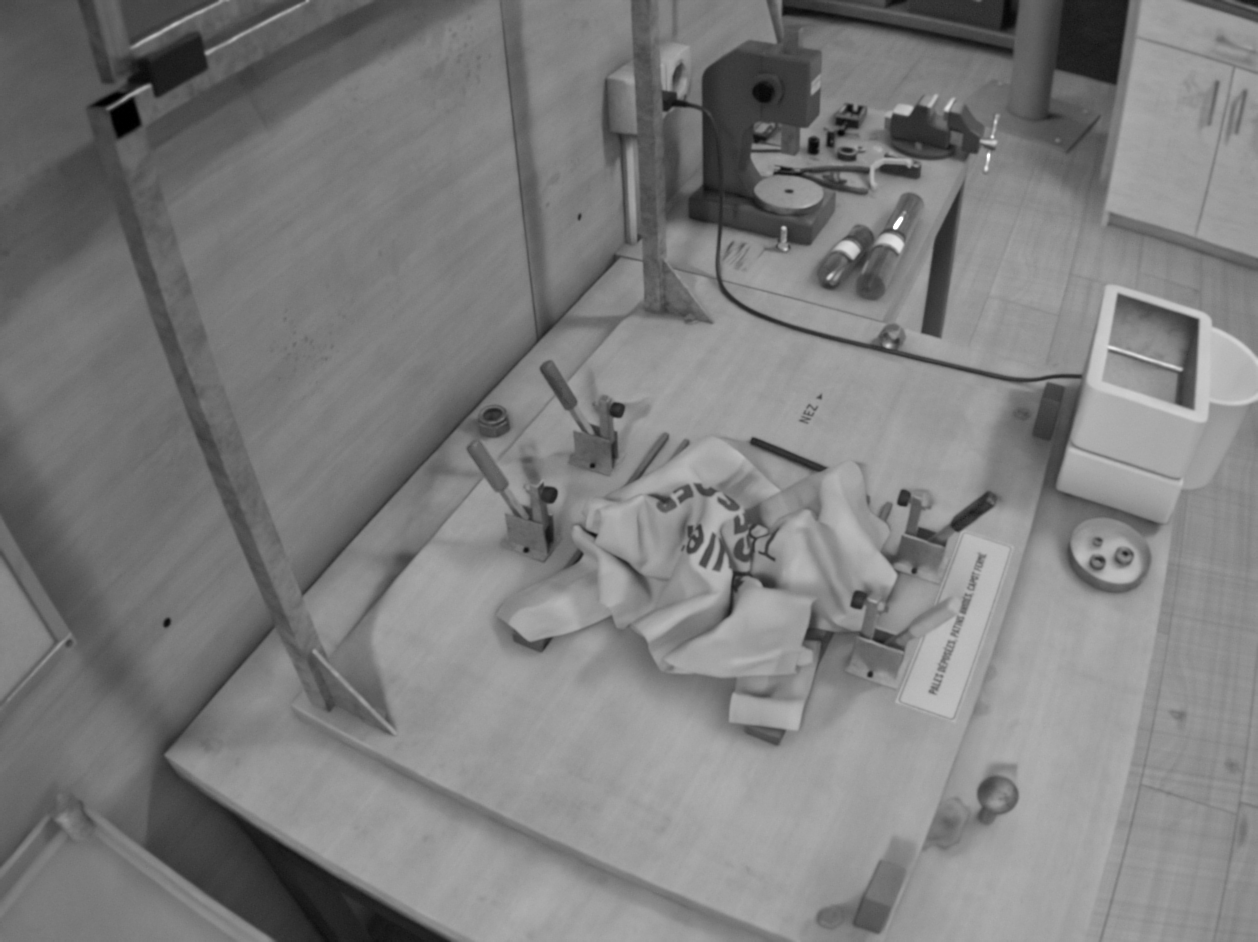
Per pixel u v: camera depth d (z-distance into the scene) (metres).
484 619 0.841
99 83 0.554
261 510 0.642
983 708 0.766
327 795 0.742
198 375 0.557
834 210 1.327
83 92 0.545
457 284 0.993
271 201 0.732
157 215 0.493
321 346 0.839
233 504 0.626
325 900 0.978
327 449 0.887
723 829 0.690
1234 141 2.345
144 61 0.450
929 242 1.316
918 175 1.399
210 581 0.793
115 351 0.639
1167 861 1.364
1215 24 2.173
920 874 0.668
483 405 1.072
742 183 1.292
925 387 1.029
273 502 0.840
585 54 1.068
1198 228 2.564
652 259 1.096
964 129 1.411
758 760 0.730
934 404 1.008
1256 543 1.825
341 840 0.713
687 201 1.369
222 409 0.584
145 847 0.788
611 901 0.672
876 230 1.296
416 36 0.814
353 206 0.819
